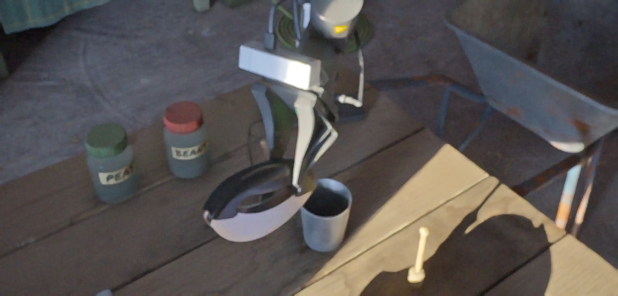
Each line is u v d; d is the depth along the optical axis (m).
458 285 0.918
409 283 0.918
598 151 1.898
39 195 1.059
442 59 2.819
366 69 2.763
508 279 0.926
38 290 0.915
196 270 0.940
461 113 2.524
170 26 3.045
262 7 3.184
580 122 1.689
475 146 2.372
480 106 2.558
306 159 0.758
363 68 0.743
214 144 1.156
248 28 3.029
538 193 2.185
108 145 0.979
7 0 2.481
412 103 2.576
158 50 2.884
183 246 0.975
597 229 2.060
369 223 1.009
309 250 0.967
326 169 1.105
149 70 2.762
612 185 2.213
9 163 2.310
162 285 0.920
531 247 0.971
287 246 0.974
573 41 2.163
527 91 1.787
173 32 3.003
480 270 0.938
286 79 0.661
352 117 1.203
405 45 2.909
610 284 0.919
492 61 1.821
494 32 2.024
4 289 0.917
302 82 0.651
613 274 0.933
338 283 0.921
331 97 0.729
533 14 2.136
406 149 1.144
